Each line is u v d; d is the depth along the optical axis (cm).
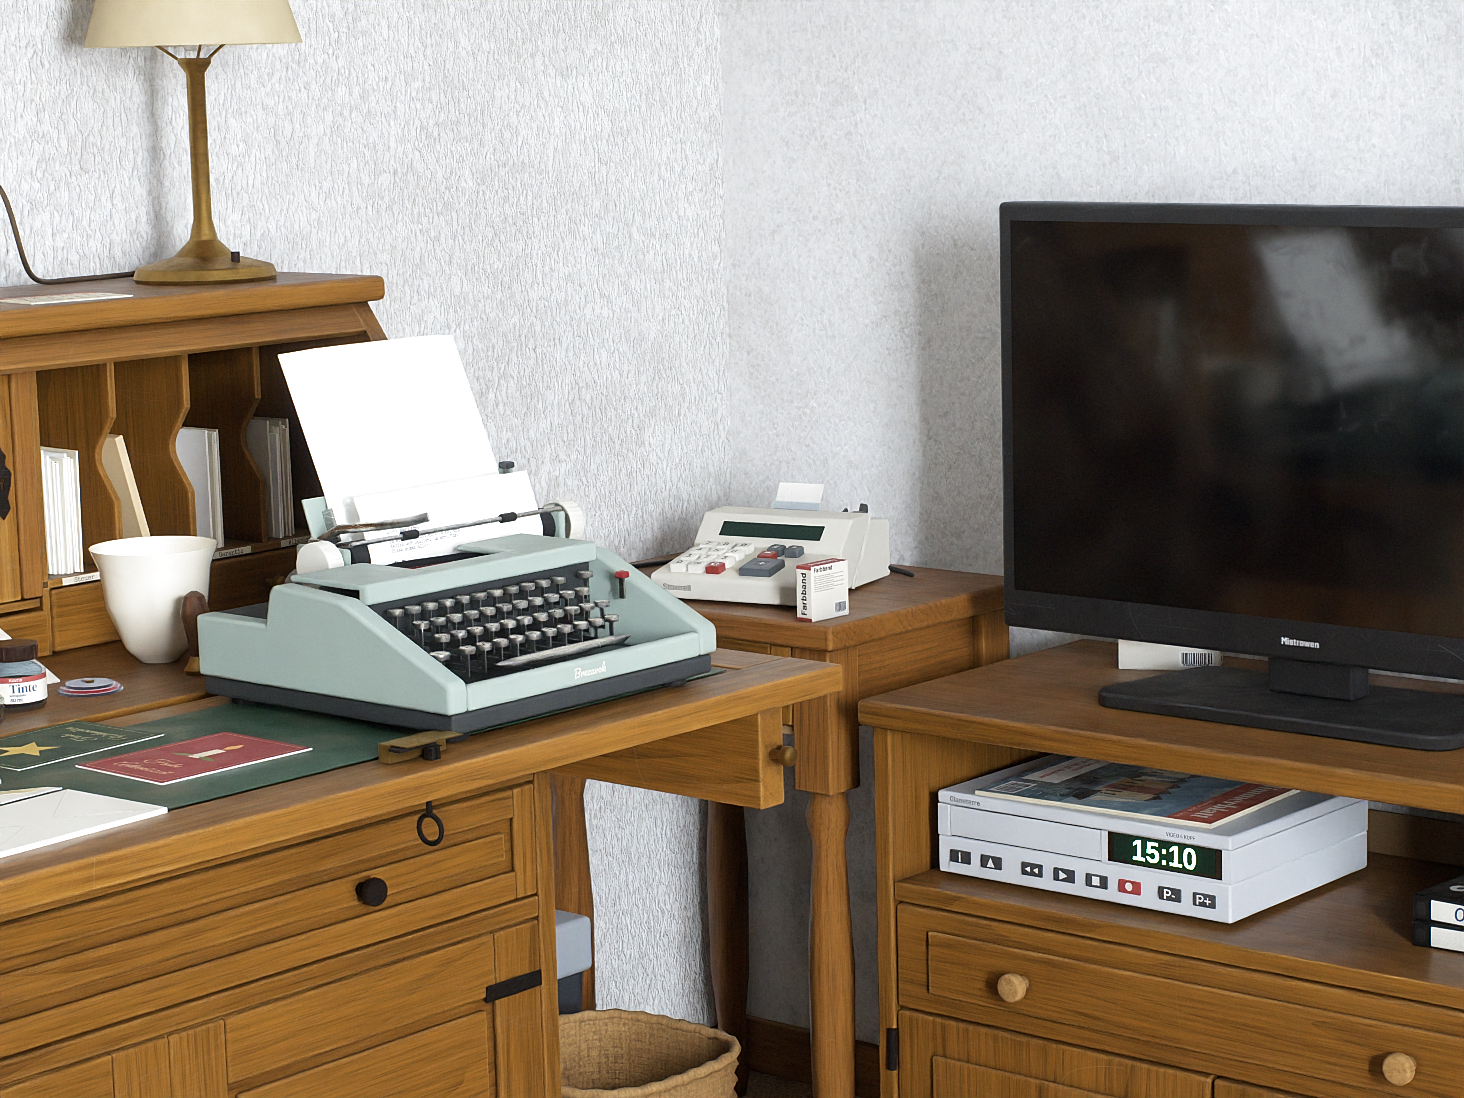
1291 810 319.8
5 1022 255.8
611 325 376.3
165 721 258.9
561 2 365.3
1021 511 335.7
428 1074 293.1
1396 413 305.0
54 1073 259.9
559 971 346.0
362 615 251.3
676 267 384.3
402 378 281.2
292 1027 279.5
